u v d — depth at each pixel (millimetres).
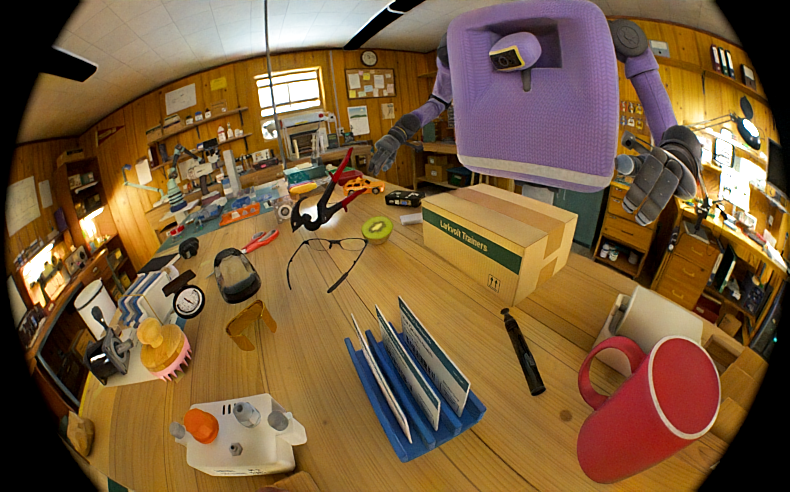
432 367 172
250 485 89
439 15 1721
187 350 212
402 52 2913
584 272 285
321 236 491
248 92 2132
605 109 290
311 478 103
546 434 118
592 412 111
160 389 146
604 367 151
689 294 714
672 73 658
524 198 342
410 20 1844
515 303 256
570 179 404
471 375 188
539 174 453
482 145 523
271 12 1168
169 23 620
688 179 86
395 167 3584
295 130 2691
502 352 204
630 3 530
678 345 64
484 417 148
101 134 1067
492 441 127
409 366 148
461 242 314
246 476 95
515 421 138
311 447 133
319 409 167
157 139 1574
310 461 121
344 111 2863
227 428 111
